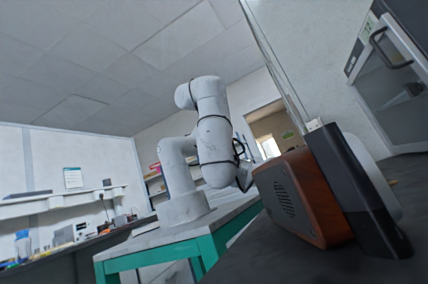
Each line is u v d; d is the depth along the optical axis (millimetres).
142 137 4990
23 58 2181
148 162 4808
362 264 129
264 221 339
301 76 782
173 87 3653
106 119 3936
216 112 470
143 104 3864
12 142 1603
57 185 1739
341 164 140
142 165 4869
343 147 140
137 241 478
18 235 1043
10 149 1572
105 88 3063
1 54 2061
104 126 4175
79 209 1806
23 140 1670
